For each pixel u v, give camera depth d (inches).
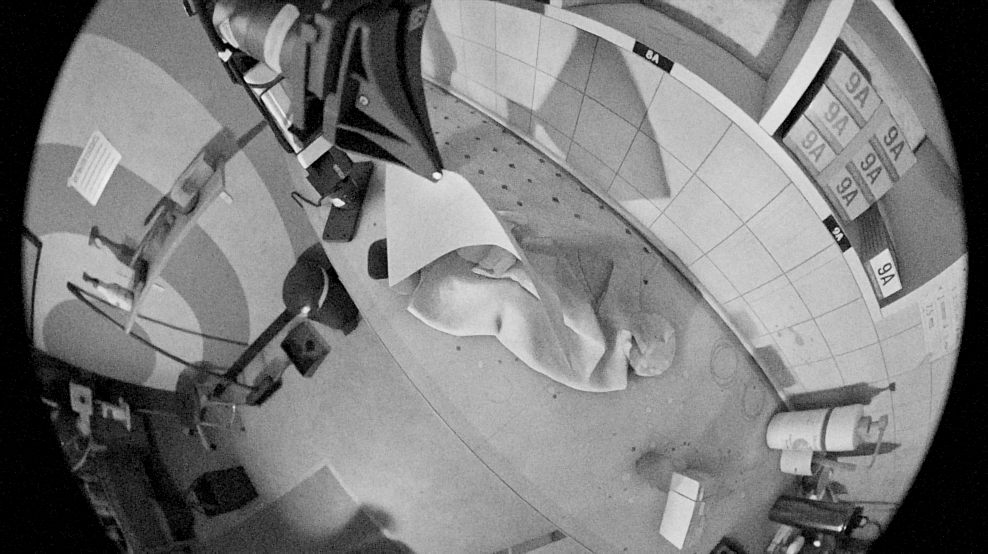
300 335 50.08
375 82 4.15
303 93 3.97
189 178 17.06
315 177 14.93
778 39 4.26
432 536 34.29
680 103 10.66
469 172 21.42
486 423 14.33
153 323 20.26
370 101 5.21
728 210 12.01
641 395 14.62
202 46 10.66
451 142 22.87
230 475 29.70
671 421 13.72
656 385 14.80
